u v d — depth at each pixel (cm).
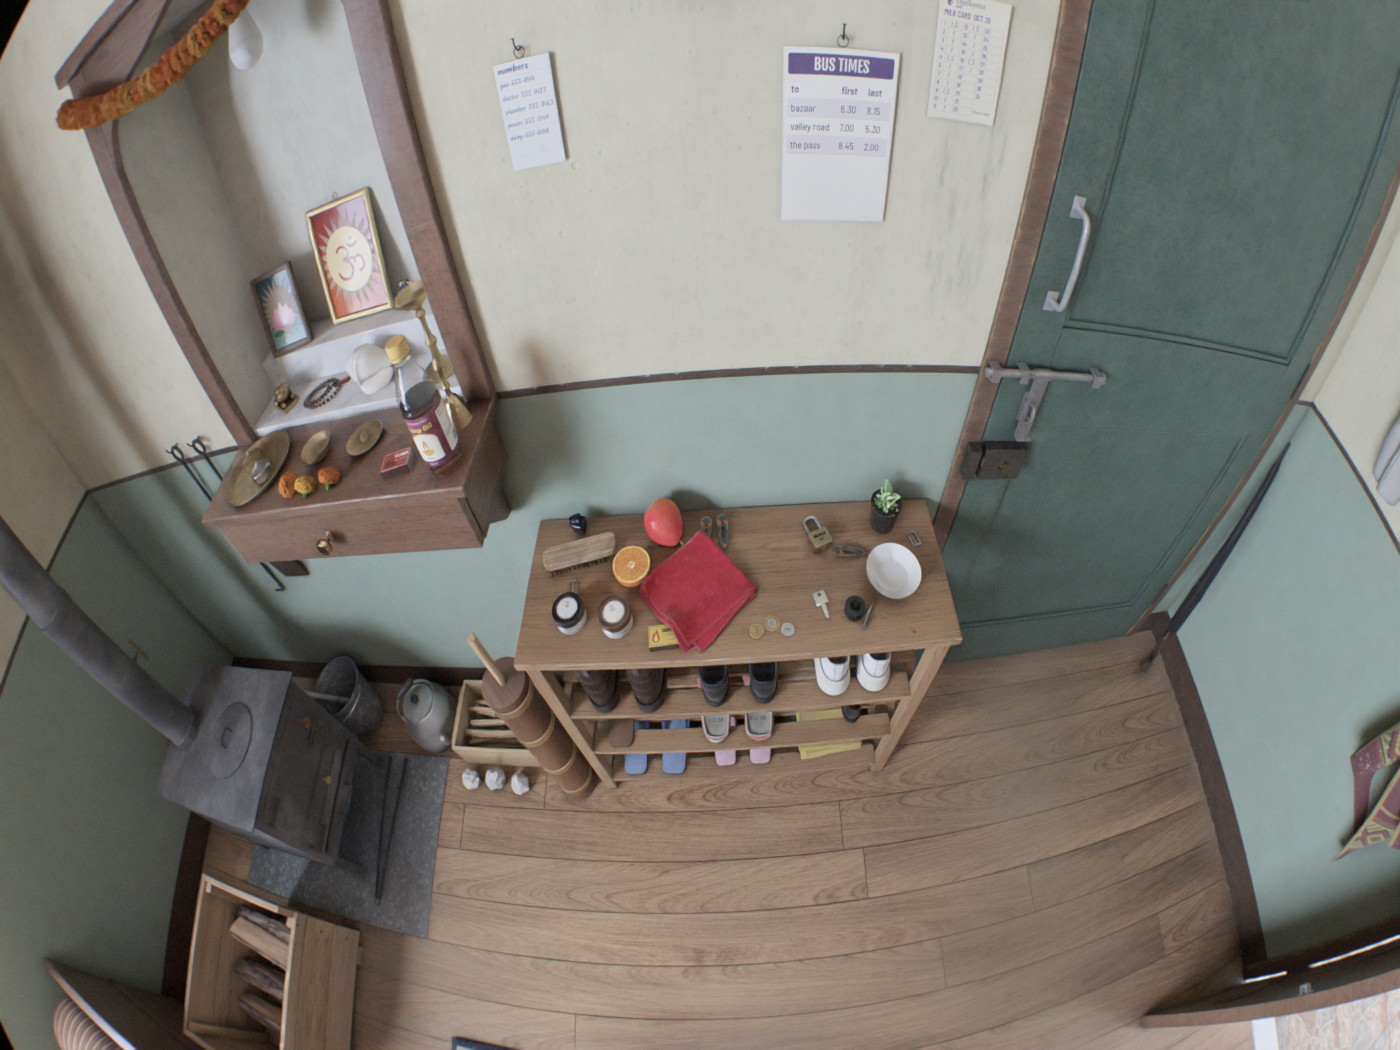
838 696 111.1
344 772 125.5
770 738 126.8
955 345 83.9
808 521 106.9
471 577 121.8
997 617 148.3
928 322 80.9
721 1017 112.2
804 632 93.5
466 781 141.7
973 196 65.7
